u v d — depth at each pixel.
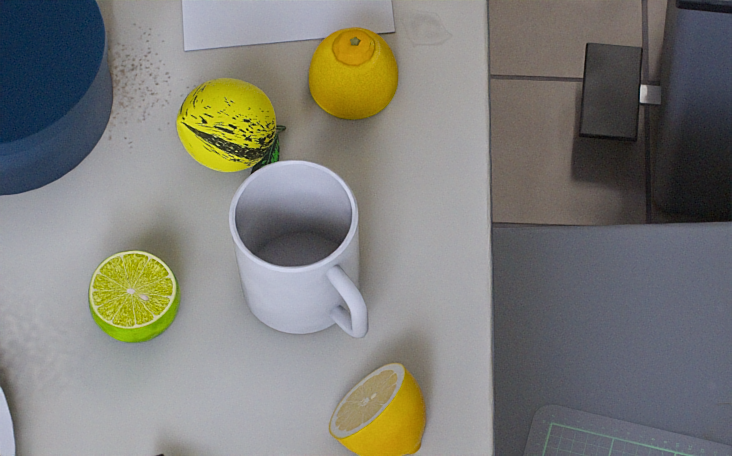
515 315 1.689
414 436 1.293
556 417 1.642
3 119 1.364
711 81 1.995
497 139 2.296
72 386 1.352
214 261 1.393
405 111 1.444
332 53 1.421
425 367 1.352
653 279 1.701
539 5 2.379
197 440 1.332
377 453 1.289
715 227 1.722
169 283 1.341
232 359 1.358
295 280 1.293
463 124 1.438
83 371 1.357
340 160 1.427
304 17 1.482
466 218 1.403
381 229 1.401
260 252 1.388
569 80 2.331
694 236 1.719
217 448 1.329
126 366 1.358
